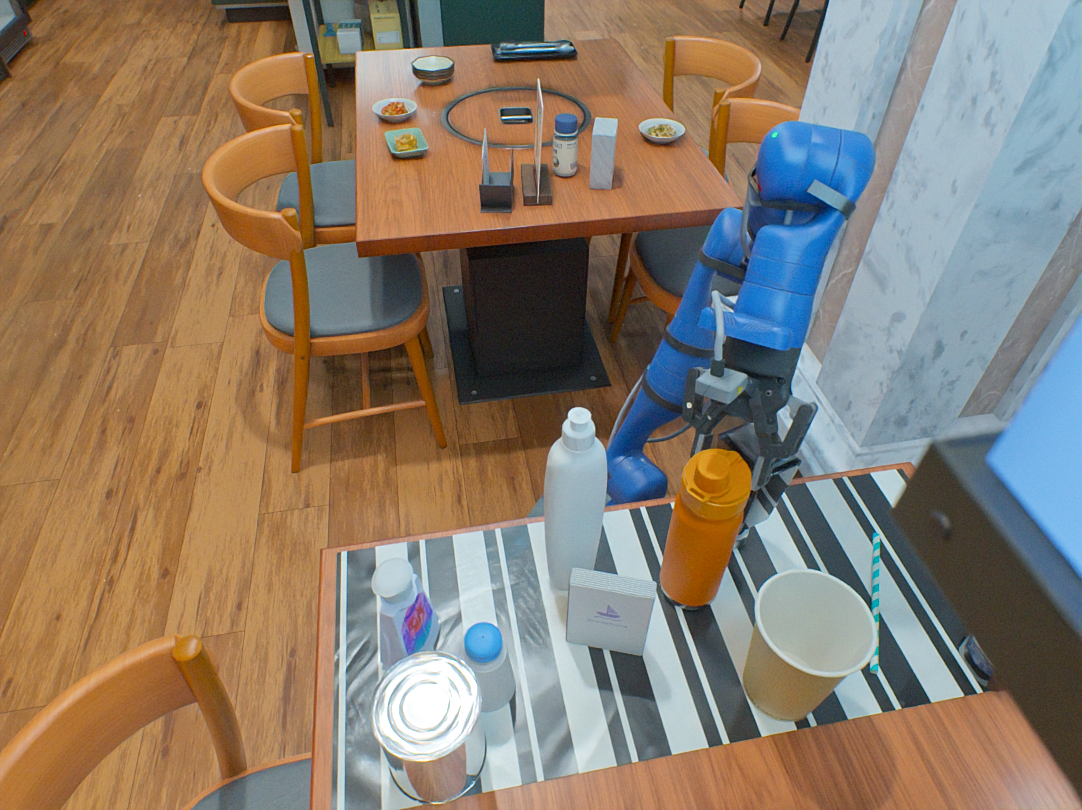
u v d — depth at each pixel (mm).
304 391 1778
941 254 896
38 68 4097
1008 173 812
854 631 723
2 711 1502
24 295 2544
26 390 2196
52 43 4394
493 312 2089
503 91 2022
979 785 730
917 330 965
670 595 860
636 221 1544
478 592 881
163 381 2232
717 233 964
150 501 1898
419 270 1925
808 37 4618
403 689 677
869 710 782
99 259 2712
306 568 1757
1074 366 136
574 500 749
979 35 795
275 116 1814
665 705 784
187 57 4246
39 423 2097
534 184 1582
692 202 1580
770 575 902
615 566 909
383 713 661
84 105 3732
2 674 1558
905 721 775
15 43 4184
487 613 861
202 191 3094
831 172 652
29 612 1665
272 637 1626
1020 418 151
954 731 768
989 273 916
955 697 793
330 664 814
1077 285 1002
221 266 2687
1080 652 132
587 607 771
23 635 1624
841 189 656
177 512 1873
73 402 2161
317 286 1819
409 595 733
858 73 1014
